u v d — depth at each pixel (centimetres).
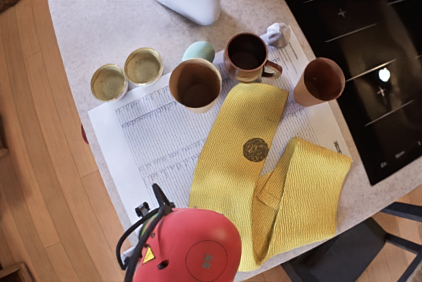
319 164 65.0
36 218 157.4
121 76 67.5
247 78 62.1
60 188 158.6
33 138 160.6
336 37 70.4
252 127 68.4
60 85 162.7
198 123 68.8
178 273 29.3
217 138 68.2
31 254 155.8
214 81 61.7
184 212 33.2
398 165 68.2
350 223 67.3
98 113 69.0
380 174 68.0
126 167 68.2
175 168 68.2
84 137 85.9
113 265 155.7
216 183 66.3
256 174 66.4
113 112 69.0
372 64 69.9
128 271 23.7
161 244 31.2
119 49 70.2
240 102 68.6
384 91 69.4
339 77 57.8
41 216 157.5
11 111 161.8
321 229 64.9
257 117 68.5
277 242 64.5
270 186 66.3
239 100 68.4
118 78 68.2
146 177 68.0
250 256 63.5
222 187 65.9
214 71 57.2
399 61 70.0
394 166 68.1
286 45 67.6
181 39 70.3
